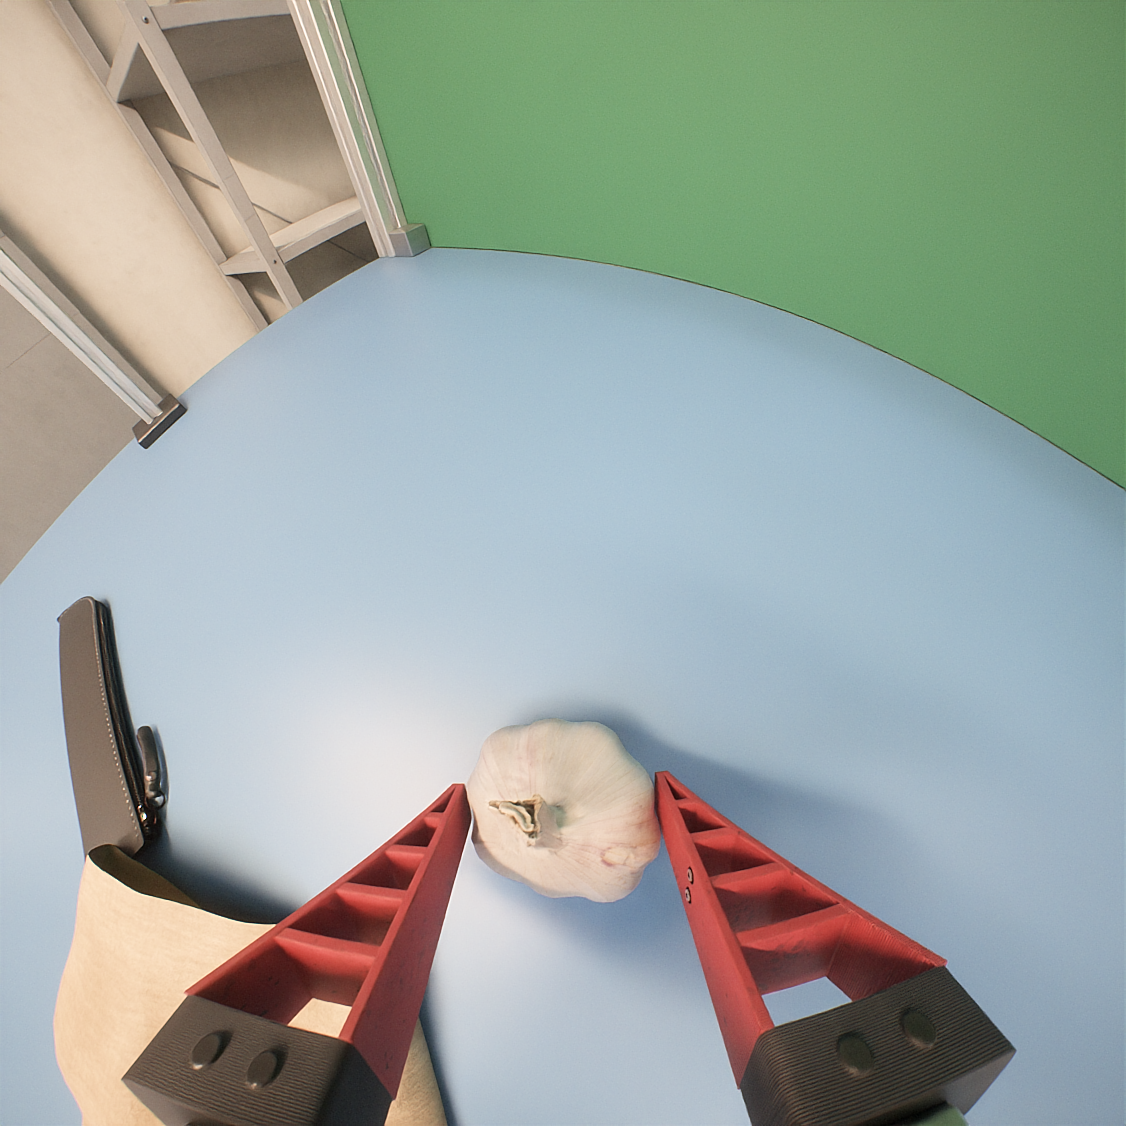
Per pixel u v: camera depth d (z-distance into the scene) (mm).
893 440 192
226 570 177
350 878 60
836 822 104
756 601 150
